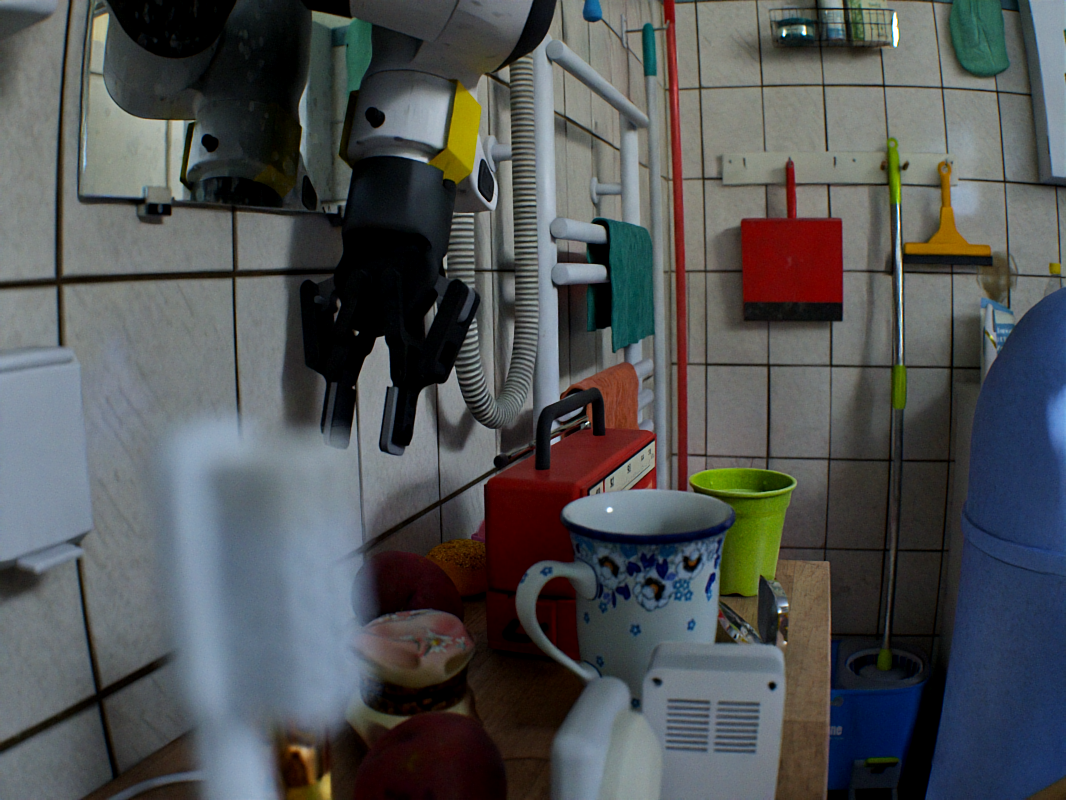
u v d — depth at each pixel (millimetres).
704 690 370
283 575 68
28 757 362
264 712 66
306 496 67
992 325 1624
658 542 449
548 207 946
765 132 2022
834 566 2050
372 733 457
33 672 375
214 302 532
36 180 383
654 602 461
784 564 781
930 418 1940
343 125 603
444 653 451
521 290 892
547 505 591
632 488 704
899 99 1897
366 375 720
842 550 2041
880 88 1911
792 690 530
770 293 2003
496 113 998
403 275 571
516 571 605
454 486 897
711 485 763
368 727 460
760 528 692
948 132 1861
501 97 1013
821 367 2025
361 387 712
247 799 71
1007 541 992
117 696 437
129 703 446
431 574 594
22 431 328
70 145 404
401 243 574
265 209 580
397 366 557
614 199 1564
